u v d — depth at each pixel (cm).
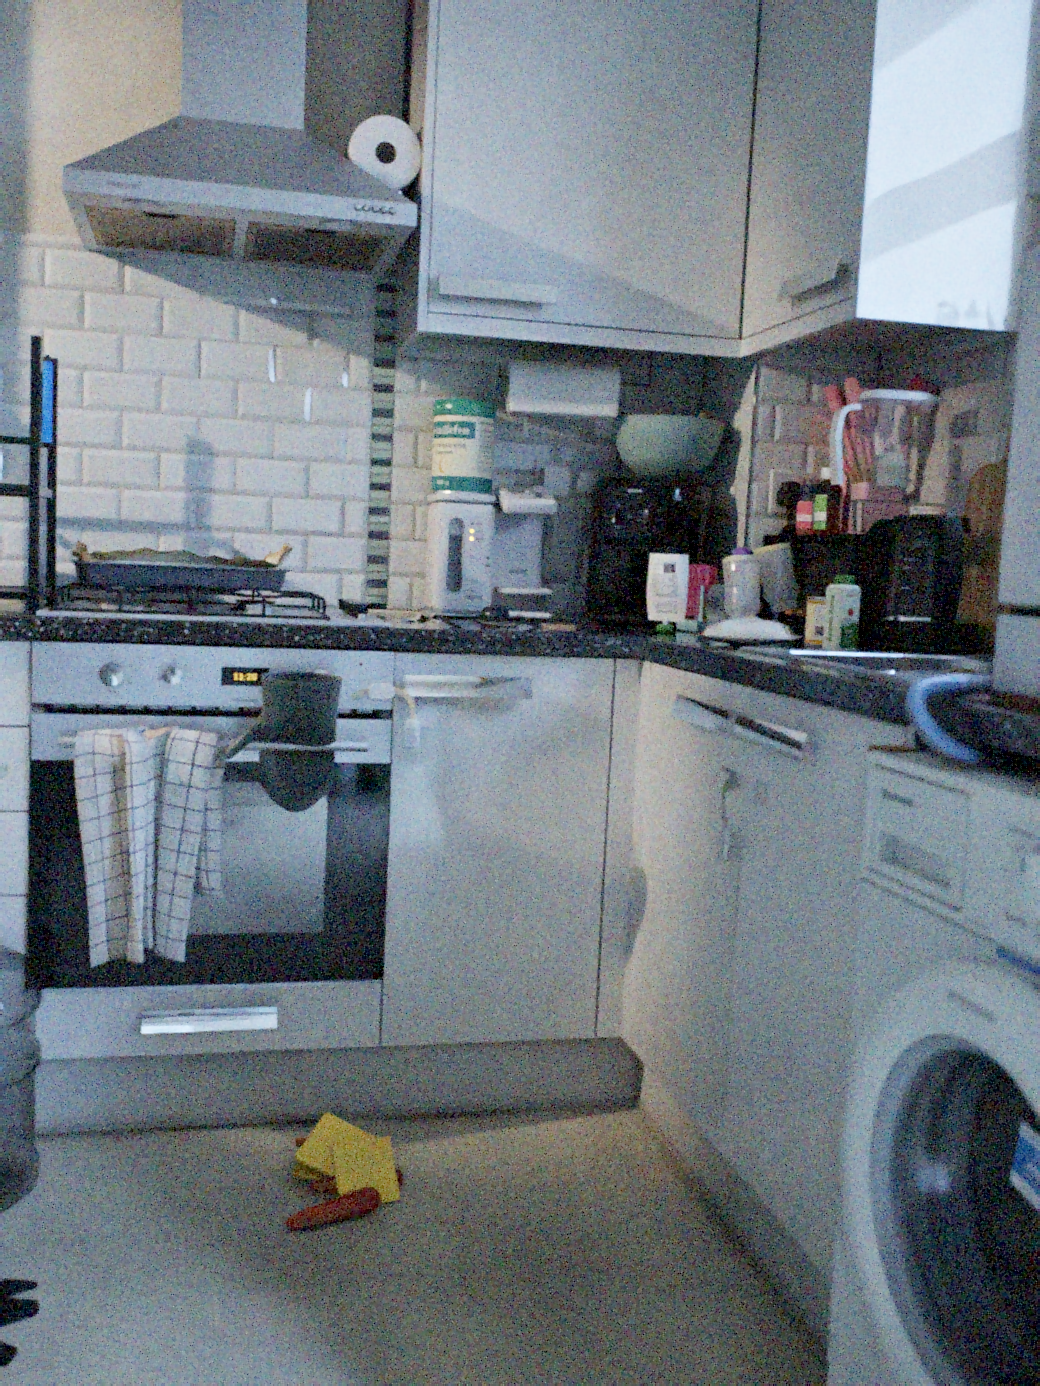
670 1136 243.3
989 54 224.9
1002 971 123.0
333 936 237.8
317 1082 247.7
